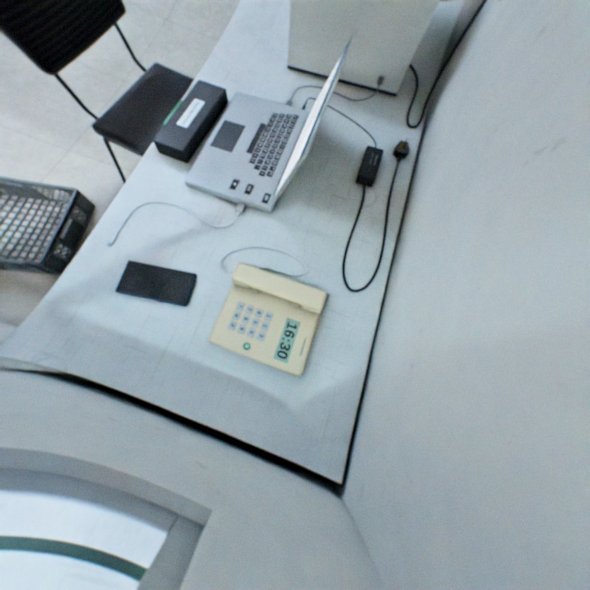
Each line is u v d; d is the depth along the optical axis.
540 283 0.260
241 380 0.611
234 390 0.604
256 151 0.803
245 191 0.754
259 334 0.608
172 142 0.779
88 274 0.689
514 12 0.609
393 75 0.868
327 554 0.364
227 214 0.757
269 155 0.799
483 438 0.269
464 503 0.280
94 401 0.556
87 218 1.582
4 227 1.556
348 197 0.784
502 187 0.364
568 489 0.217
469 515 0.275
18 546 0.309
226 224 0.746
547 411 0.228
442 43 1.008
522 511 0.238
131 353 0.627
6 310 1.404
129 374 0.611
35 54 1.064
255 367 0.621
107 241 0.722
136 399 0.680
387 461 0.423
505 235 0.324
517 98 0.427
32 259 1.488
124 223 0.739
